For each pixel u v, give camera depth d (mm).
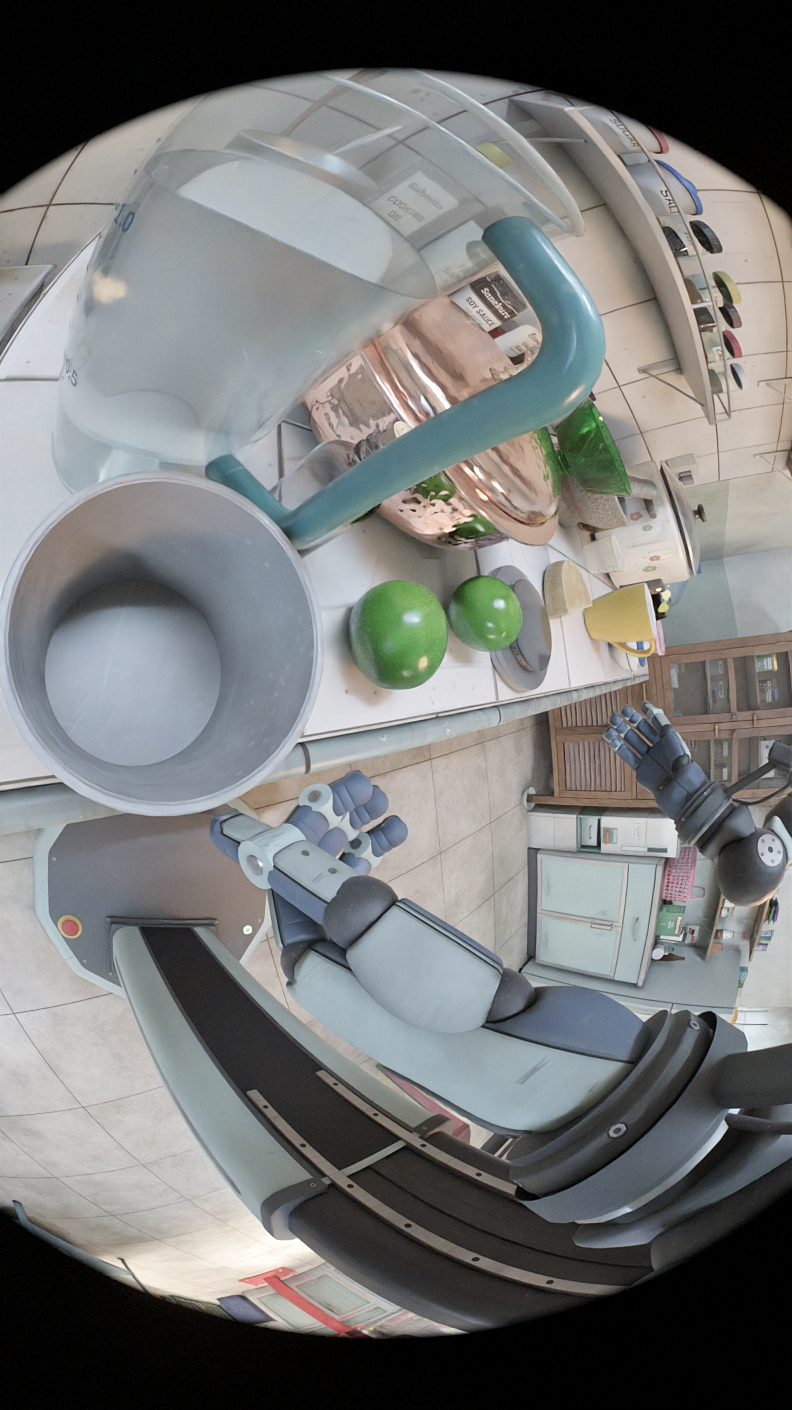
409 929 74
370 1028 65
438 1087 55
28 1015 464
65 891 482
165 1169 484
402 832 147
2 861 542
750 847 207
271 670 139
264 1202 102
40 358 91
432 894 1495
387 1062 63
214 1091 222
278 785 1078
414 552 280
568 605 423
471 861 1695
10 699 61
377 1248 63
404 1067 60
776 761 206
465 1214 97
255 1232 492
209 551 129
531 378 58
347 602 232
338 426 184
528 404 62
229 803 733
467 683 312
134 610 143
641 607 480
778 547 1205
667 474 536
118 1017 639
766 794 1121
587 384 55
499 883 1864
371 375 145
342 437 188
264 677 142
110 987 493
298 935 89
